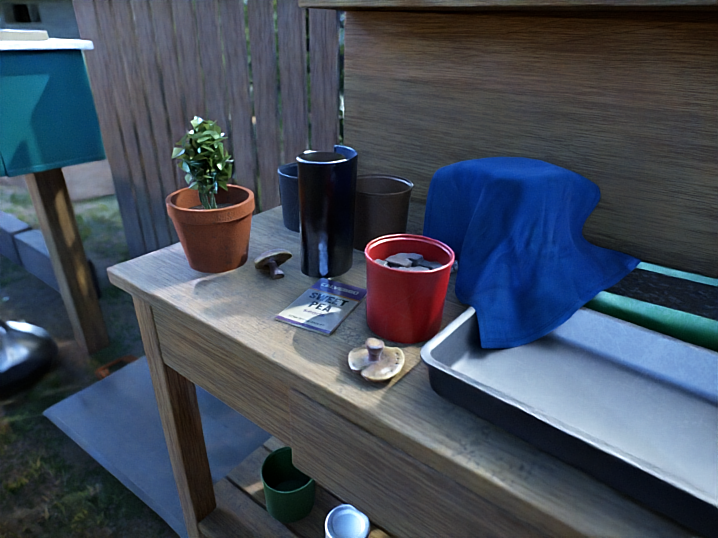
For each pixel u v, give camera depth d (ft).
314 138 4.309
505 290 1.799
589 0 1.816
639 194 2.329
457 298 2.042
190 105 5.218
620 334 1.632
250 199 2.147
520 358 1.660
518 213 1.900
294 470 3.262
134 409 5.080
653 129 2.196
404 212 2.381
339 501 3.184
